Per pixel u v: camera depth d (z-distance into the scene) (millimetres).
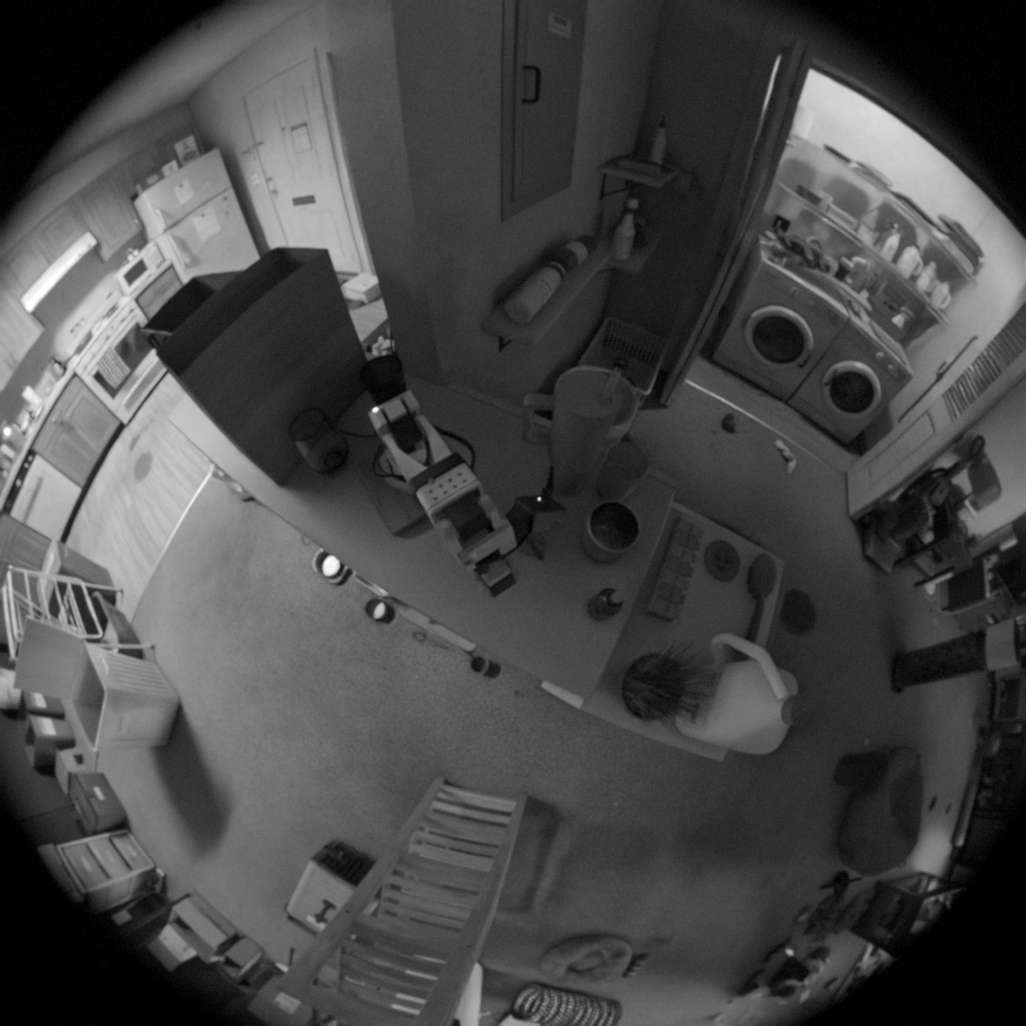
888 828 536
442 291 546
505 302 759
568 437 468
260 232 2211
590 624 540
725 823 1020
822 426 1891
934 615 1322
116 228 867
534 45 226
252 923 593
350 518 604
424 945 245
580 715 1276
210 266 1882
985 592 852
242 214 2005
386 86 187
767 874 823
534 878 962
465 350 729
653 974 580
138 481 1670
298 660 1322
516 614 546
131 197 840
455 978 174
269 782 1067
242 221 1867
